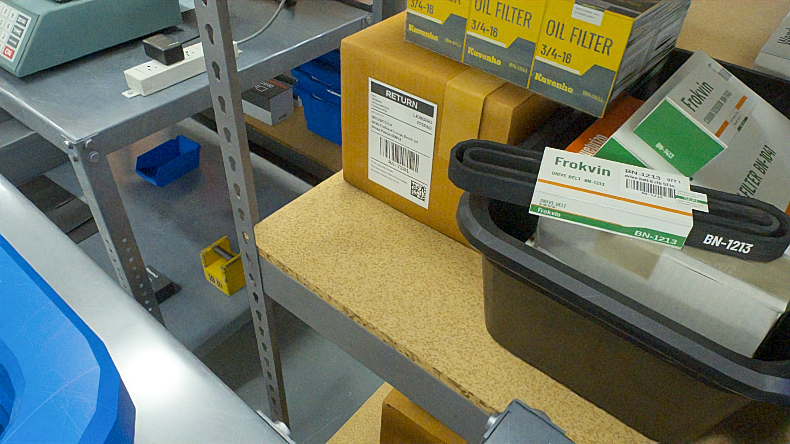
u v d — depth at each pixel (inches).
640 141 20.32
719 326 17.54
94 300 18.35
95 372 7.29
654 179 18.62
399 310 25.69
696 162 19.53
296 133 91.60
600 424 21.89
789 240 16.92
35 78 42.03
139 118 39.24
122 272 44.21
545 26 22.21
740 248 17.16
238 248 65.91
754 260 17.30
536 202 18.29
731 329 17.35
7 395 10.58
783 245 16.96
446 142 26.01
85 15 42.32
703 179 20.35
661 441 20.96
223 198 72.56
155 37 42.13
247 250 29.03
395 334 24.68
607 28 20.66
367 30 28.01
